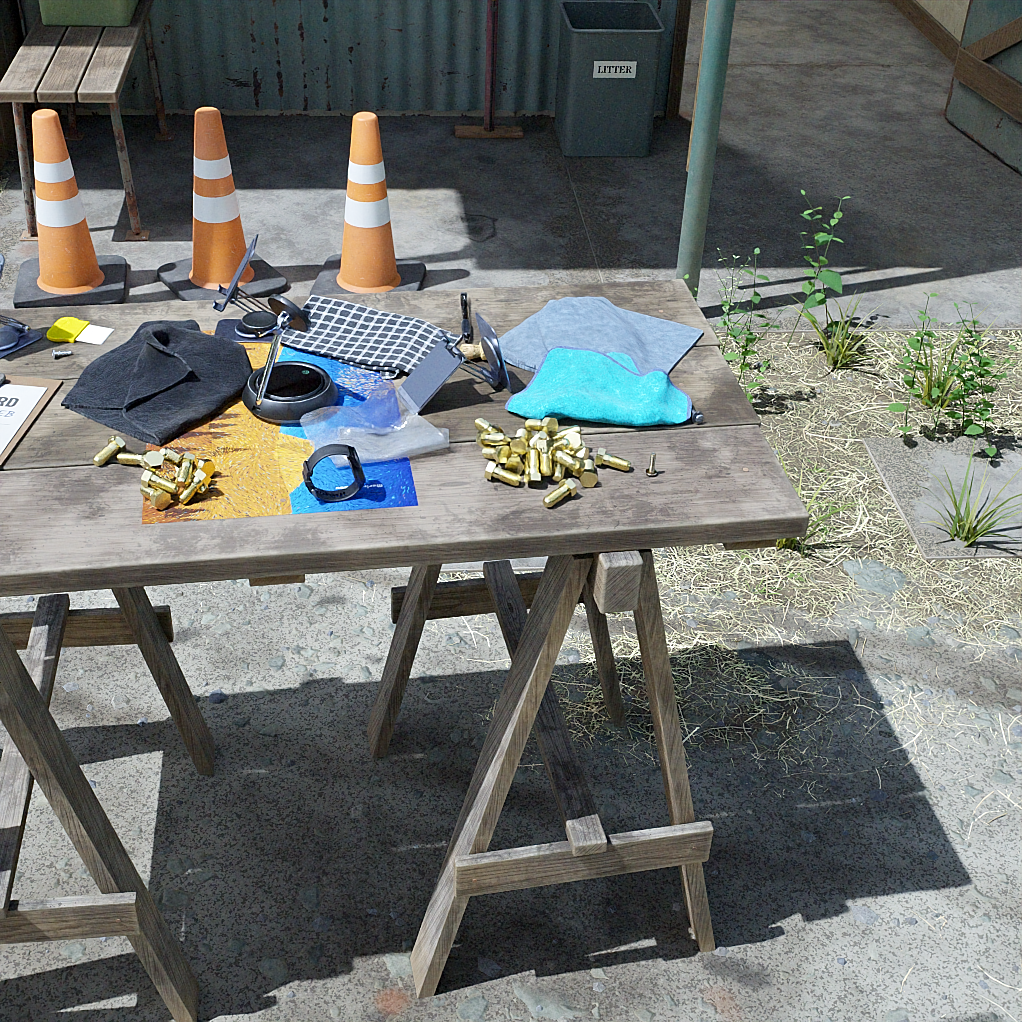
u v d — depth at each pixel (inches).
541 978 79.82
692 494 62.88
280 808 89.21
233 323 73.60
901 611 107.22
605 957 81.12
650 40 168.17
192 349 67.92
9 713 61.80
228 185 138.43
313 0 175.28
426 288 146.27
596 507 61.81
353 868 85.60
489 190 166.91
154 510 60.41
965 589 109.41
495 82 177.25
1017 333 143.65
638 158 176.49
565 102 173.06
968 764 94.54
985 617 106.74
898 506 117.89
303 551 58.57
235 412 66.89
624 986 79.60
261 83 180.39
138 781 90.59
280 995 78.31
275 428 65.90
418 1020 77.37
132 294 142.85
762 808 90.71
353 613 104.67
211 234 139.99
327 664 100.11
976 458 124.10
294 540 59.11
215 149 135.92
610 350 70.65
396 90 182.27
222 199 138.48
